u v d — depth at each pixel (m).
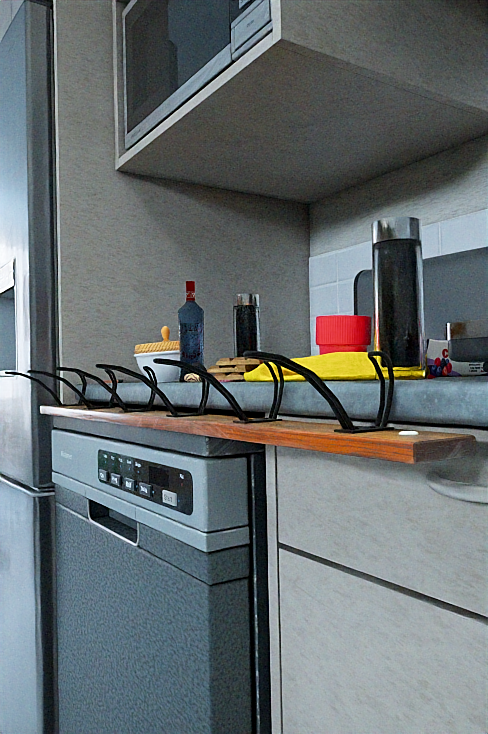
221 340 1.398
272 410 0.630
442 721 0.496
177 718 0.744
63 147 1.210
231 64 0.912
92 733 1.004
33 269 1.216
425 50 0.939
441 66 0.959
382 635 0.551
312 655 0.634
